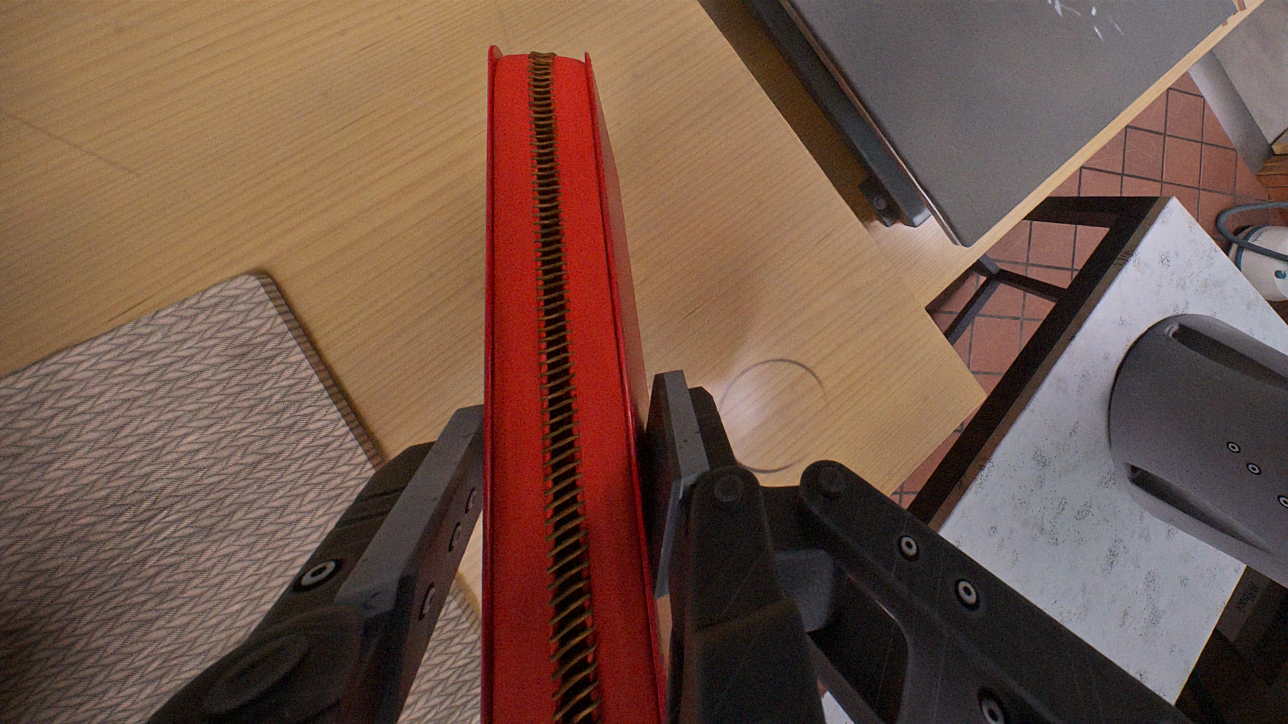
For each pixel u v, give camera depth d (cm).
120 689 14.5
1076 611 35.0
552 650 5.4
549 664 5.3
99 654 14.4
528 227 7.8
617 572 6.1
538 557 5.7
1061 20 28.1
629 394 7.4
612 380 7.3
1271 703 78.4
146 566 14.8
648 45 20.2
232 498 15.4
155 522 14.9
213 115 16.3
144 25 15.9
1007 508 34.1
